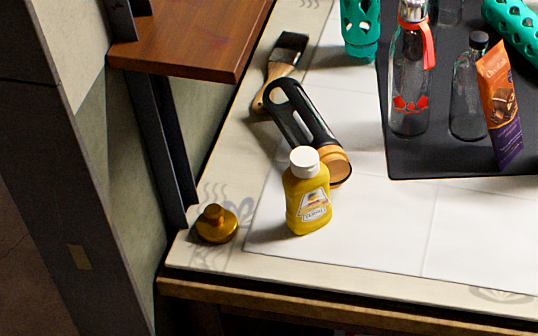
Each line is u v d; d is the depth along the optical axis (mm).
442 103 1523
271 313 1366
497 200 1401
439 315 1290
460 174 1424
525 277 1312
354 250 1322
